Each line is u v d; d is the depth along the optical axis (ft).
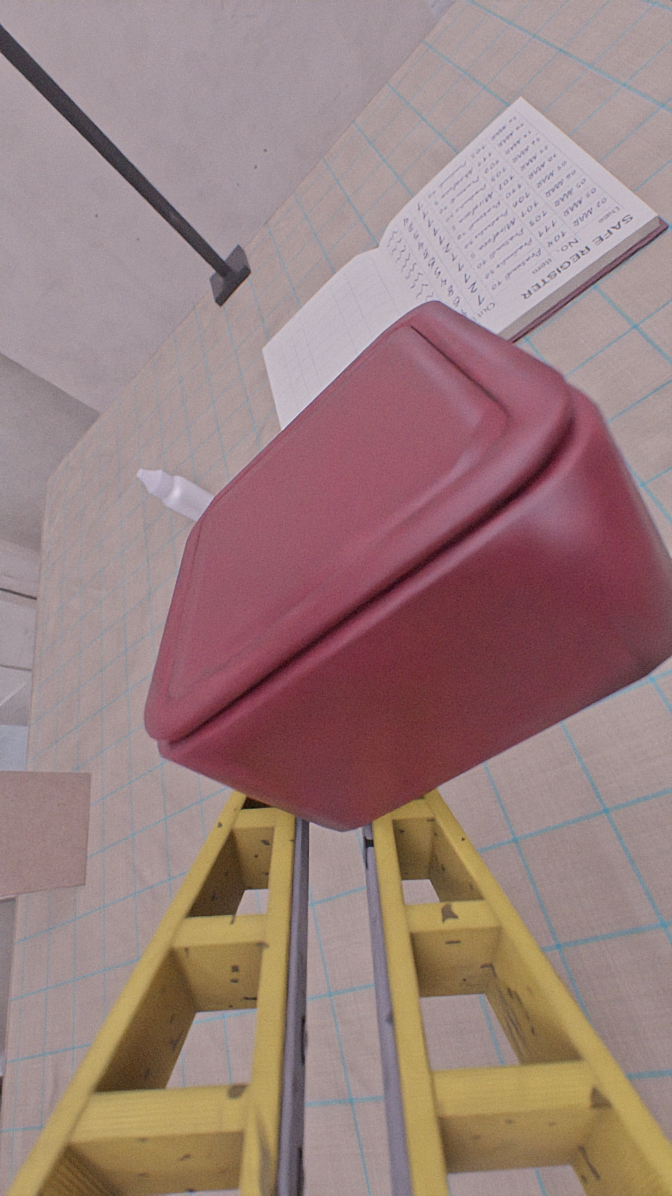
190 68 2.783
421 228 1.393
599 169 1.094
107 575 2.053
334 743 0.179
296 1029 0.165
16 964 1.654
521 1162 0.166
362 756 0.187
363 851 0.220
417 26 2.908
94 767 1.706
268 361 1.696
